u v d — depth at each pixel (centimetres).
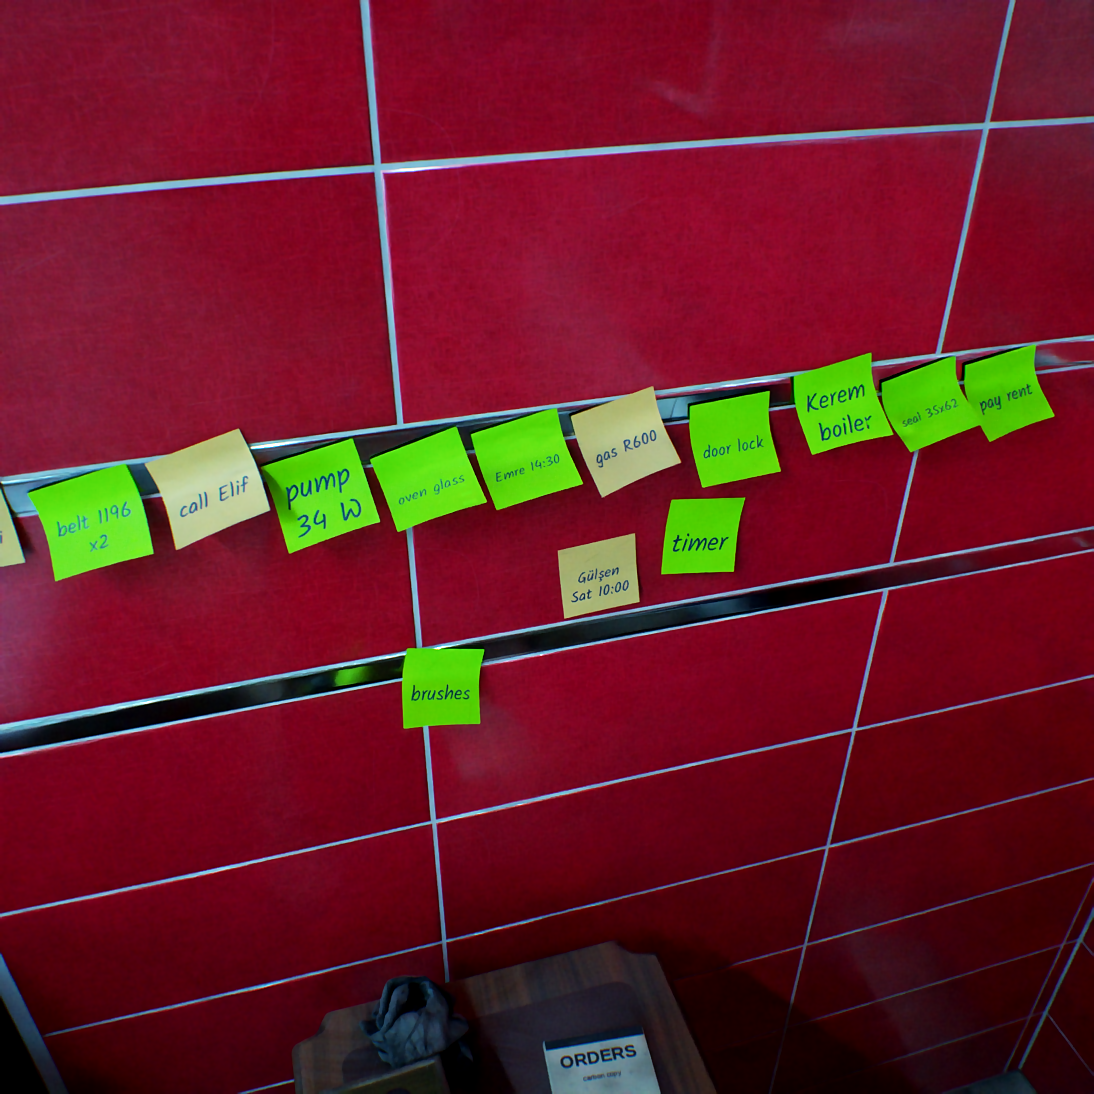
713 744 116.1
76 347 73.9
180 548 84.8
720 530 99.1
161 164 69.1
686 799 119.9
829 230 85.5
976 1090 185.6
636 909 128.7
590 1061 105.8
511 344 83.1
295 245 74.3
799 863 133.1
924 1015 166.2
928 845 139.2
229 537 85.5
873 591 110.1
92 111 66.2
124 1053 116.9
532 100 73.5
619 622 102.4
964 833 140.1
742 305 87.0
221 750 97.3
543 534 94.1
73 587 84.1
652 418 89.9
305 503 84.2
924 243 88.6
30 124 65.6
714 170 80.0
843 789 127.2
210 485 81.4
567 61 72.7
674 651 106.7
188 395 78.1
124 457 79.3
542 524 93.5
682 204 80.7
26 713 89.2
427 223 76.1
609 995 112.8
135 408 77.5
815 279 87.6
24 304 71.4
